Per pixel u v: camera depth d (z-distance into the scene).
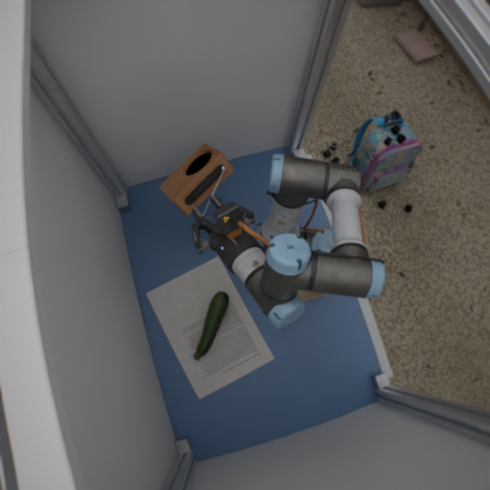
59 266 0.507
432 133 2.092
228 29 0.609
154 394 0.820
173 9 0.530
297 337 0.954
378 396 0.897
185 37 0.599
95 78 0.623
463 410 0.540
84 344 0.514
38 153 0.523
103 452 0.440
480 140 2.094
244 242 0.610
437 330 1.723
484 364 1.664
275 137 1.060
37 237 0.456
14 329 0.194
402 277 1.808
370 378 0.920
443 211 1.928
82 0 0.458
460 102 2.186
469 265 1.832
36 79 0.532
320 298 0.986
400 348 1.696
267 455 0.762
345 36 2.333
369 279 0.485
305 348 0.945
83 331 0.526
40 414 0.180
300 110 0.925
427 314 1.749
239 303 0.979
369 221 1.900
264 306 0.560
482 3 0.317
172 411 0.889
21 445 0.174
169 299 0.979
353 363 0.933
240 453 0.831
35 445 0.174
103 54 0.575
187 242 1.029
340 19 0.601
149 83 0.688
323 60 0.711
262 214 1.058
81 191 0.716
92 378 0.500
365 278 0.485
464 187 1.981
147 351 0.895
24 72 0.260
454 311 1.753
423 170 2.006
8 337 0.193
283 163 0.619
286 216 0.706
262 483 0.608
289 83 0.822
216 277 1.000
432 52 2.262
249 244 0.608
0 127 0.238
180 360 0.930
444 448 0.496
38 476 0.169
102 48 0.561
